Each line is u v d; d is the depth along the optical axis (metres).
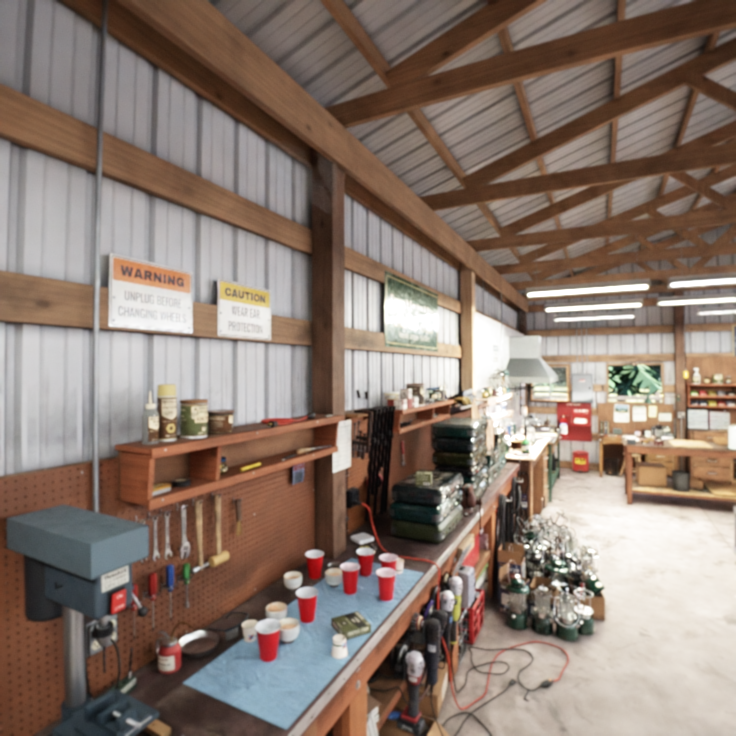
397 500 2.850
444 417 4.238
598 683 2.799
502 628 3.449
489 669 2.965
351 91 2.672
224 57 1.773
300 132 2.240
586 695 2.695
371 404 3.381
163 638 1.608
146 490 1.460
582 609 3.412
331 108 2.648
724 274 4.294
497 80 2.213
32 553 1.111
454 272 5.416
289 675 1.548
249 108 2.166
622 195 5.655
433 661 2.173
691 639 3.231
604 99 3.490
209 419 1.784
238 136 2.157
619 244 7.338
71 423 1.449
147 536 1.130
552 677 2.870
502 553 3.887
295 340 2.482
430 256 4.615
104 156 1.515
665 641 3.220
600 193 4.831
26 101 1.296
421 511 2.770
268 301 2.279
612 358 8.755
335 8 2.015
